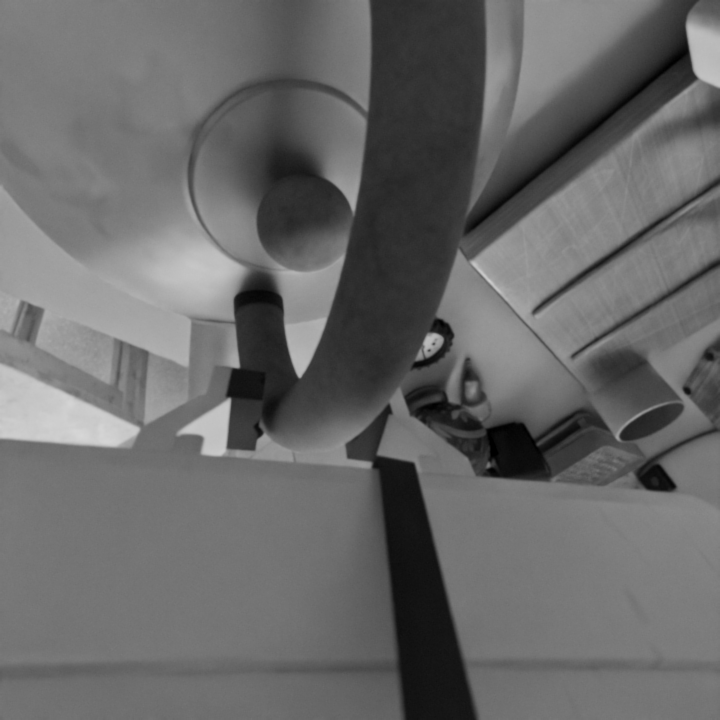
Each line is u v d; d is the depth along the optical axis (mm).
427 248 78
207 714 54
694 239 374
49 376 589
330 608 66
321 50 131
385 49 75
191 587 64
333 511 81
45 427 636
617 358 486
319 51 131
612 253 362
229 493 80
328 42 131
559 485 102
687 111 283
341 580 70
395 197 75
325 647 61
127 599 61
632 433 555
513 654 66
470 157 77
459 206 78
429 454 116
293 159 145
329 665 61
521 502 93
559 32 263
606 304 410
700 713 67
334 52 132
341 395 95
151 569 65
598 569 83
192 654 57
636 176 311
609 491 104
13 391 575
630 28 271
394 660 62
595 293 395
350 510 82
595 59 280
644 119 283
